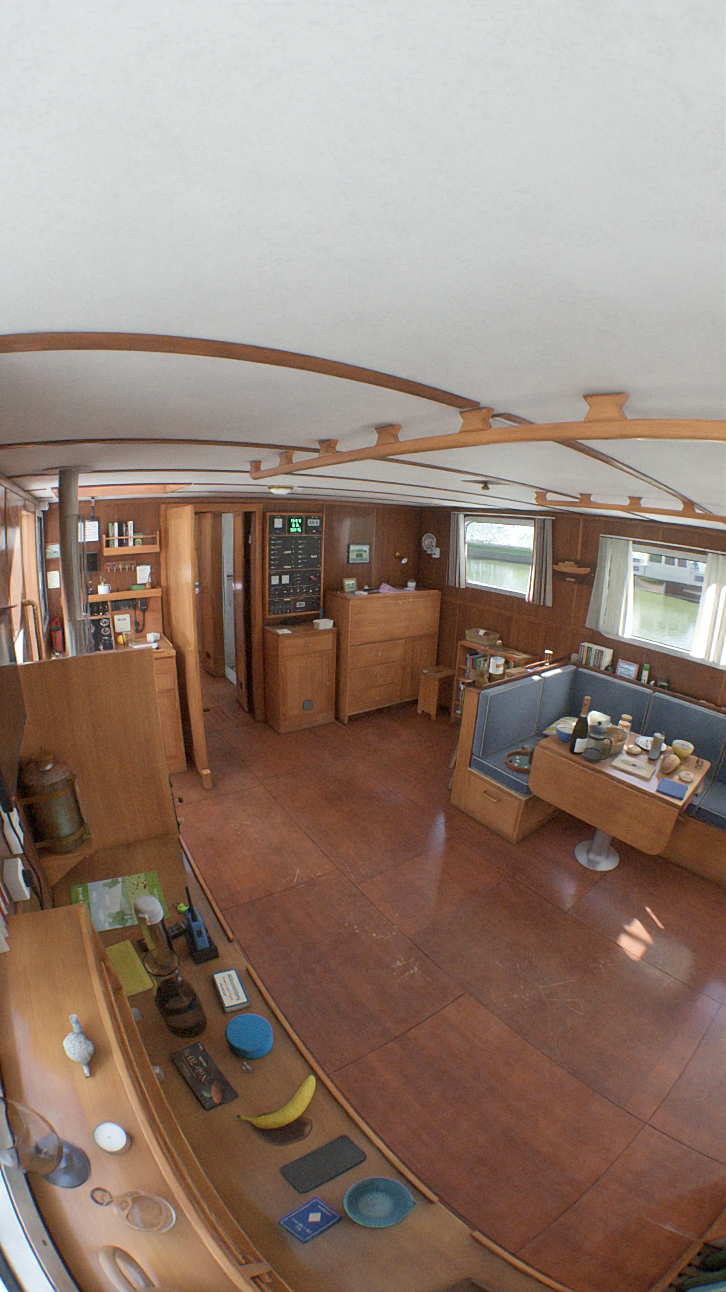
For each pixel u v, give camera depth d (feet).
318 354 1.540
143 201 0.528
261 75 0.258
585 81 0.200
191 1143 1.492
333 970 5.558
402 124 0.378
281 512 12.662
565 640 11.459
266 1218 1.035
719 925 5.344
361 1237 0.939
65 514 4.211
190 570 8.981
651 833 5.873
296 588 13.252
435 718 14.427
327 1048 4.261
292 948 5.924
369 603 13.436
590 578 10.549
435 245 0.758
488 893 7.122
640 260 0.626
